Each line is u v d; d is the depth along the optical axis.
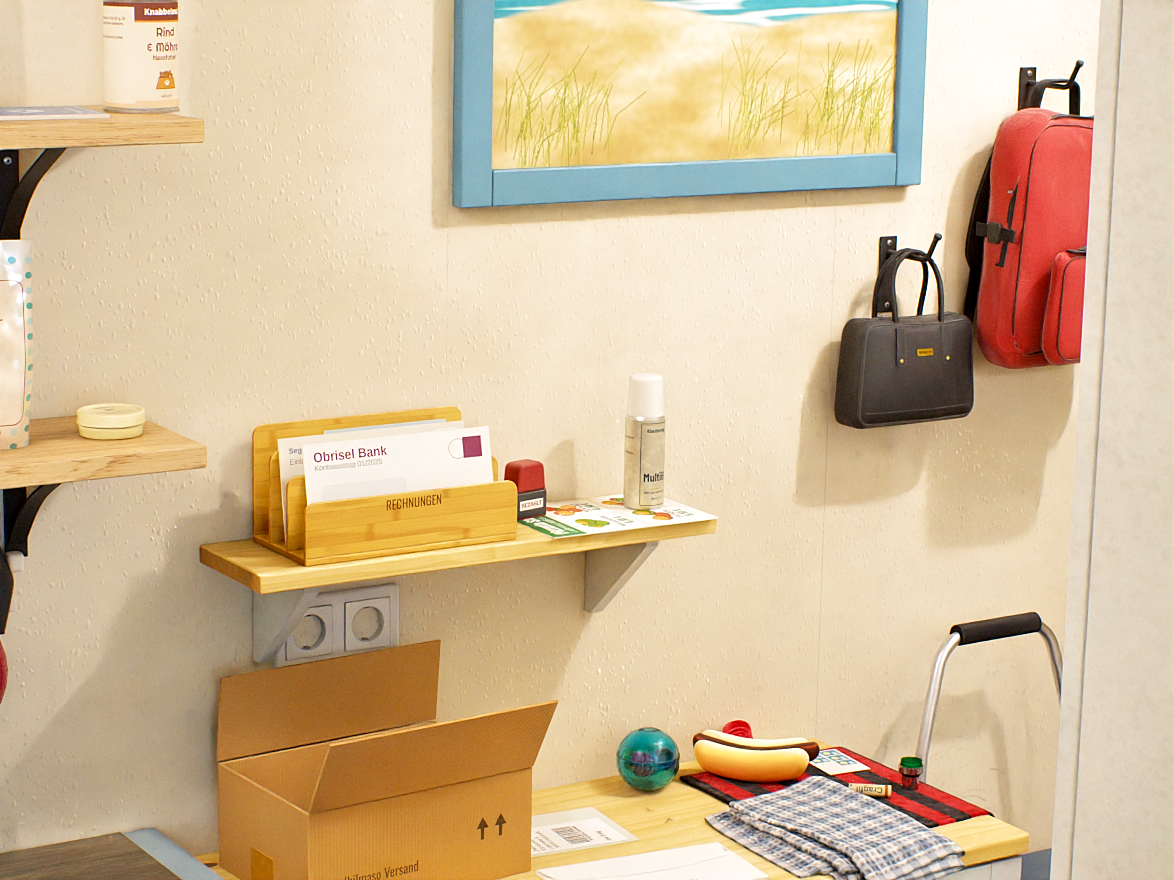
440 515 2.721
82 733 2.698
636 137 2.923
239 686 2.724
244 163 2.683
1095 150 1.219
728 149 2.994
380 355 2.810
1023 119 3.136
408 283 2.812
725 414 3.074
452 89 2.799
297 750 2.787
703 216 3.007
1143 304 1.202
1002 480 3.333
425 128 2.790
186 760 2.770
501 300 2.880
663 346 3.009
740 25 2.972
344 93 2.730
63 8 2.548
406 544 2.705
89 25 2.566
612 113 2.900
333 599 2.822
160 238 2.647
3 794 2.662
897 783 3.051
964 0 3.159
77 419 2.522
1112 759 1.247
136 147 2.616
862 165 3.091
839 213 3.113
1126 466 1.221
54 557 2.647
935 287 3.215
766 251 3.064
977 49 3.183
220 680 2.711
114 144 2.388
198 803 2.787
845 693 3.253
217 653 2.767
